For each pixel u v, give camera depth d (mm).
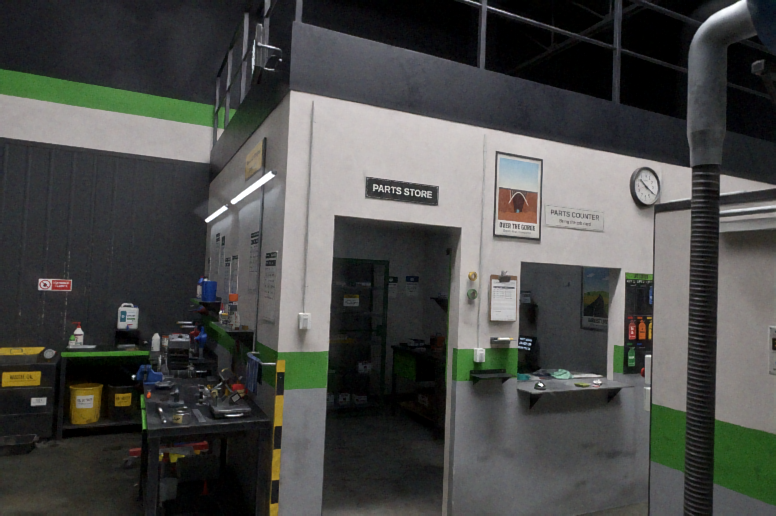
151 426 2791
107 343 5876
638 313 4273
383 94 3332
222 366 4760
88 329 5799
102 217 5878
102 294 5864
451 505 3503
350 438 5668
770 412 1646
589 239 4065
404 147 3393
